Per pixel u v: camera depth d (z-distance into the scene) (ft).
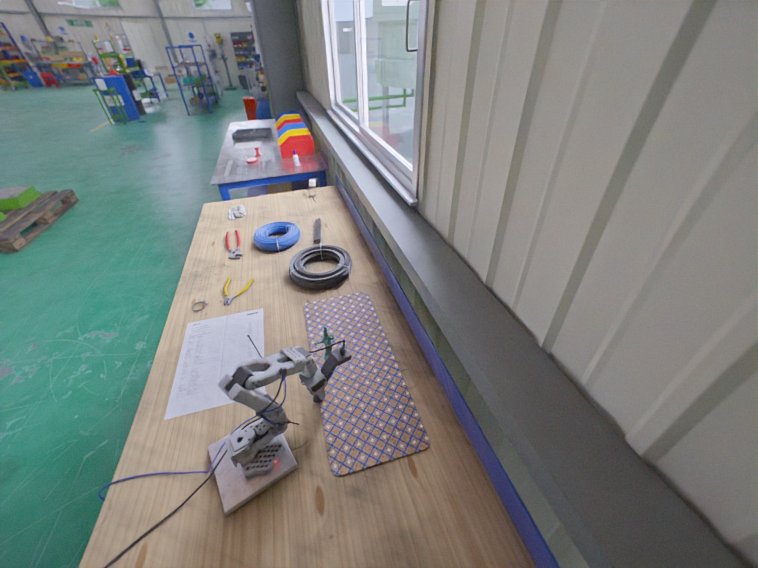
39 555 4.173
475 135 2.707
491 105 2.420
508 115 2.282
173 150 18.513
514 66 2.146
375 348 3.100
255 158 7.787
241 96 34.115
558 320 2.144
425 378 2.829
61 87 42.758
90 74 46.039
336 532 1.981
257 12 11.316
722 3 1.199
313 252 4.267
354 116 6.835
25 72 41.608
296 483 2.199
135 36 44.244
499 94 2.332
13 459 5.088
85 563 1.944
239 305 3.669
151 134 21.767
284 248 4.543
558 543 2.577
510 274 2.597
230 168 7.469
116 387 5.984
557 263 2.096
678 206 1.399
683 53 1.296
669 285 1.487
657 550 1.450
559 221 2.017
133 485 2.235
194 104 26.555
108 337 6.995
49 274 8.971
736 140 1.198
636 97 1.430
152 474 2.274
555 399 1.998
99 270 9.048
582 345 2.022
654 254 1.518
